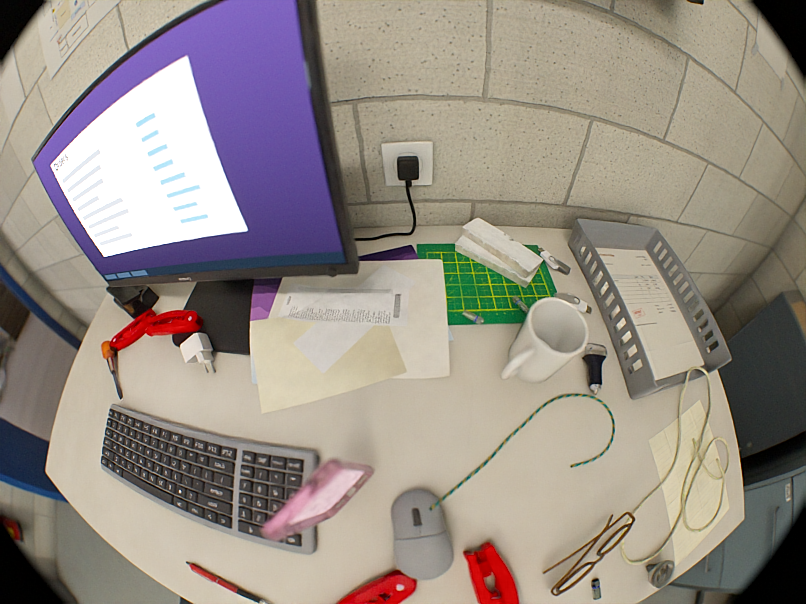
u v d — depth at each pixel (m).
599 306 0.386
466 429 0.299
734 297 0.676
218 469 0.246
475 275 0.447
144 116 0.149
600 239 0.474
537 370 0.293
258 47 0.130
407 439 0.297
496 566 0.174
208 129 0.176
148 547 0.158
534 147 0.391
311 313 0.417
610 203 0.458
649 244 0.458
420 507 0.223
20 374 0.904
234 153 0.197
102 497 0.183
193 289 0.456
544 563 0.176
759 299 0.503
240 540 0.204
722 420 0.211
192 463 0.250
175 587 0.127
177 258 0.293
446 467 0.272
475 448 0.283
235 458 0.260
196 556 0.174
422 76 0.313
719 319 0.782
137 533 0.167
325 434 0.303
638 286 0.402
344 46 0.274
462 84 0.319
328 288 0.448
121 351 0.378
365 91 0.333
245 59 0.135
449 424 0.305
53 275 0.662
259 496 0.235
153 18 0.152
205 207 0.238
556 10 0.195
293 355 0.373
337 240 0.277
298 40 0.131
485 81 0.311
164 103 0.146
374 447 0.292
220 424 0.306
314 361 0.366
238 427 0.305
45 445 0.493
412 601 0.165
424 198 0.493
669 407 0.262
